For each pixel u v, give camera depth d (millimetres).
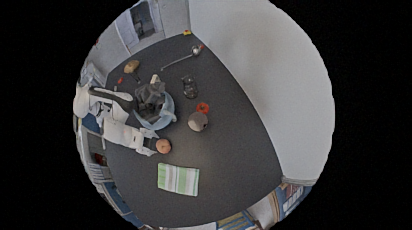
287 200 630
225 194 458
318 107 171
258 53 380
